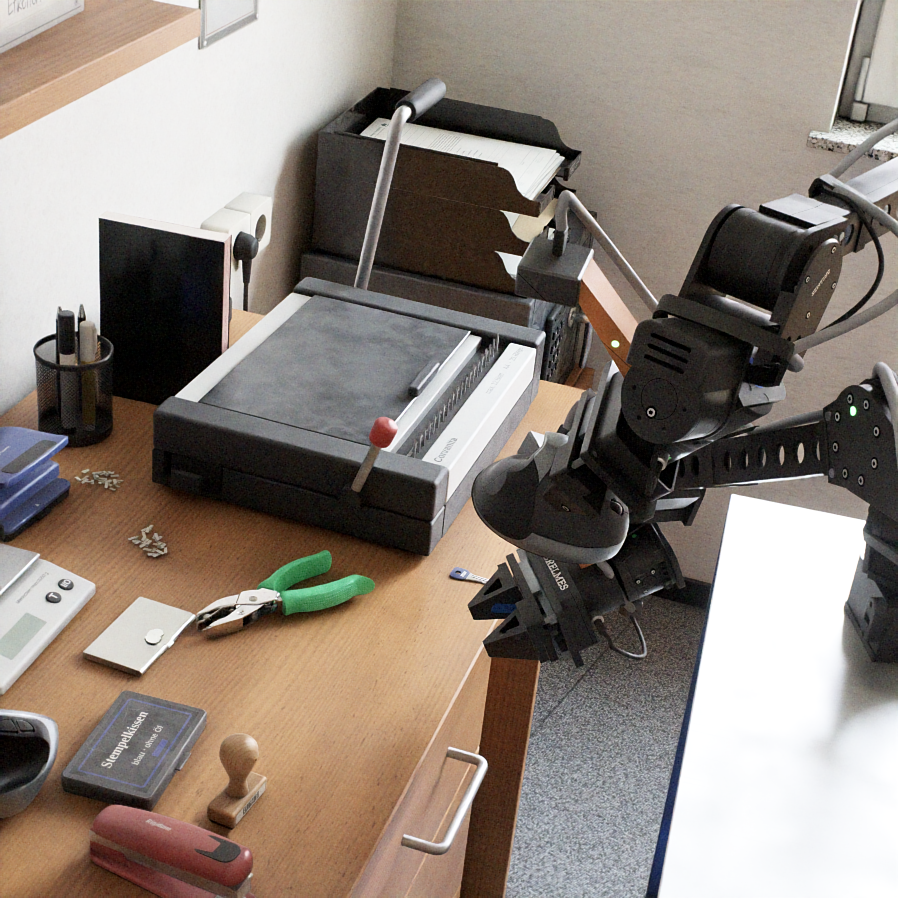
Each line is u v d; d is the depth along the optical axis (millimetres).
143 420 1745
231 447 1568
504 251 2367
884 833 1363
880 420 880
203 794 1247
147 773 1238
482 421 1635
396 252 2424
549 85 2692
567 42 2649
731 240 1021
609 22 2612
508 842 2250
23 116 1056
